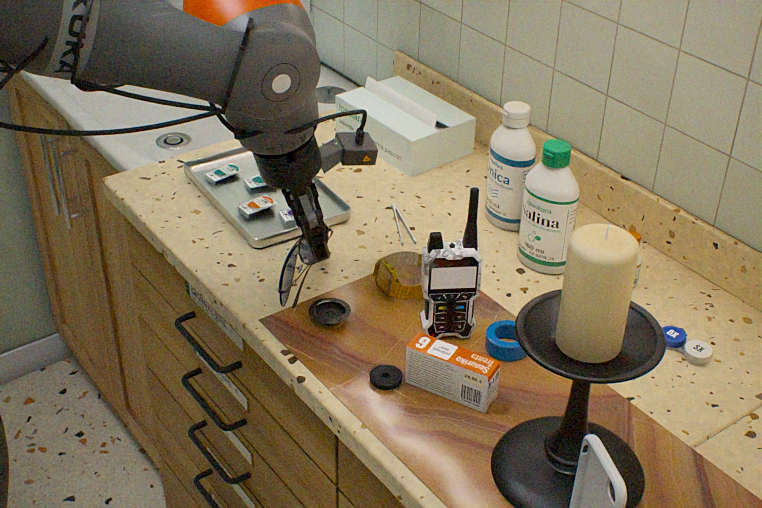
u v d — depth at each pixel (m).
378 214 1.440
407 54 1.713
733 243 1.269
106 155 1.673
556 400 1.131
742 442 1.084
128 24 0.980
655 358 0.913
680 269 1.342
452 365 1.100
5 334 2.397
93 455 2.260
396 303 1.270
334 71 1.920
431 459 1.055
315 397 1.135
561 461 1.007
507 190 1.373
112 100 2.106
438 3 1.602
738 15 1.167
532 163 1.355
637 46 1.303
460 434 1.086
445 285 1.168
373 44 1.785
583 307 0.897
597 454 0.863
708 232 1.295
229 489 1.561
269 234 1.387
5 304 2.359
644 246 1.385
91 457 2.255
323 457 1.225
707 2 1.195
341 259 1.349
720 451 1.073
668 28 1.254
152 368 1.686
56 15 0.947
